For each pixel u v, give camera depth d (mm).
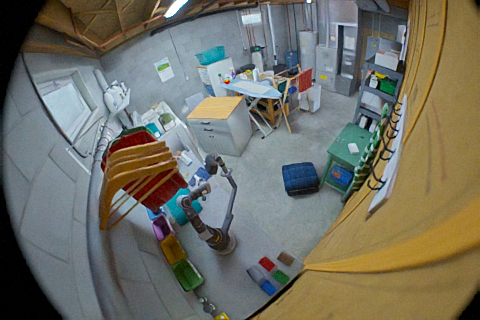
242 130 2471
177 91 2833
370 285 107
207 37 2643
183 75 2753
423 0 186
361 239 273
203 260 750
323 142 2469
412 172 193
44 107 197
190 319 367
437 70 161
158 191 763
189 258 759
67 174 303
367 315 63
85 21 436
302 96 2605
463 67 57
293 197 1902
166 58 2309
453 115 90
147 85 2305
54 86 328
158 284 436
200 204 1032
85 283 118
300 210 1763
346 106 3102
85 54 734
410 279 56
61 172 266
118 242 419
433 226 72
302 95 2595
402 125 402
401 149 338
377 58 1008
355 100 3239
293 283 635
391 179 288
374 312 59
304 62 3824
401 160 303
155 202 782
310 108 2928
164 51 2207
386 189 276
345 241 407
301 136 2645
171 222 948
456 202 52
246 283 639
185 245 823
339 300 135
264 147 2597
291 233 1585
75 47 544
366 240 239
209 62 2652
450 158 83
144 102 2412
